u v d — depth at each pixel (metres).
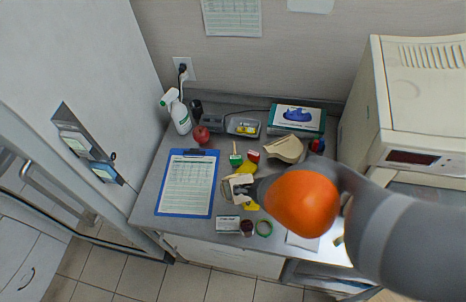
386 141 0.598
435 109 0.630
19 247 1.480
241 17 0.964
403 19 0.837
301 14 0.908
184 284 1.762
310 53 1.029
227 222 0.981
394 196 0.379
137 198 1.115
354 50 0.972
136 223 1.057
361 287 1.503
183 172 1.154
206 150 1.203
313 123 1.142
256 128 1.241
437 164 0.614
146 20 1.062
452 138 0.584
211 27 1.024
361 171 0.782
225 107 1.332
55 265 1.753
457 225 0.308
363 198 0.398
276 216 0.533
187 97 1.373
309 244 0.930
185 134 1.267
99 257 1.908
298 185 0.490
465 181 0.647
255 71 1.160
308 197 0.471
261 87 1.228
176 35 1.094
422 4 0.798
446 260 0.299
